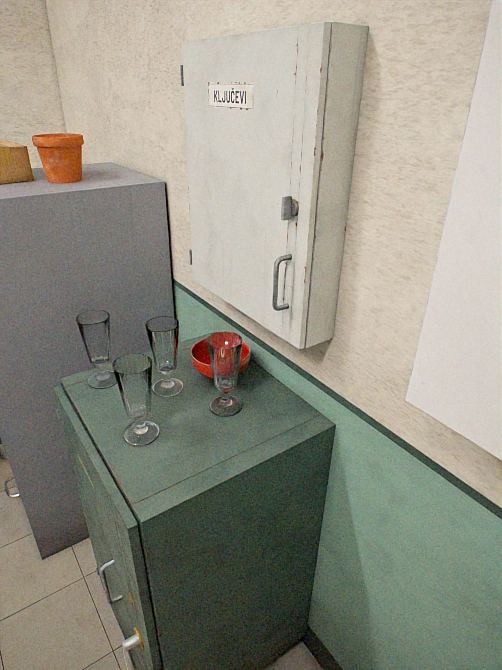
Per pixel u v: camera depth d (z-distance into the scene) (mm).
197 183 1036
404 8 616
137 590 866
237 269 992
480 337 494
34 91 1978
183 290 1479
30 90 1968
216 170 955
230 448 924
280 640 1313
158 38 1184
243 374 1163
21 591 1574
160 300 1520
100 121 1702
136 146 1487
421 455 811
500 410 497
